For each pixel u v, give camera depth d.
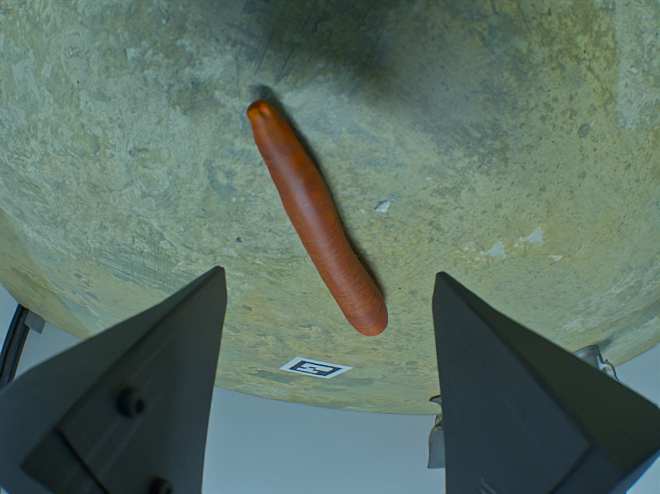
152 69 0.092
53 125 0.107
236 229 0.168
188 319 0.066
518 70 0.083
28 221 0.177
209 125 0.115
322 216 0.129
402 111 0.105
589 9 0.052
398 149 0.119
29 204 0.159
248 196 0.147
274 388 0.526
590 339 0.295
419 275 0.191
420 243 0.165
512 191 0.129
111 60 0.086
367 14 0.077
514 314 0.231
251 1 0.075
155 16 0.075
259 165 0.131
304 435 0.618
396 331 0.264
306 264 0.190
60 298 0.318
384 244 0.169
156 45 0.084
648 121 0.076
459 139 0.112
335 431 0.651
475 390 0.058
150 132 0.117
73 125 0.109
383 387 0.456
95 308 0.315
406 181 0.132
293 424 0.625
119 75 0.092
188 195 0.148
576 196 0.123
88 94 0.097
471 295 0.071
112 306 0.296
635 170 0.100
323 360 0.348
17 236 0.200
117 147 0.123
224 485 0.479
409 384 0.435
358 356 0.327
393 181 0.133
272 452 0.567
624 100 0.075
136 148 0.124
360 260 0.182
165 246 0.187
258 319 0.265
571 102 0.086
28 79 0.081
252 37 0.085
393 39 0.083
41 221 0.176
